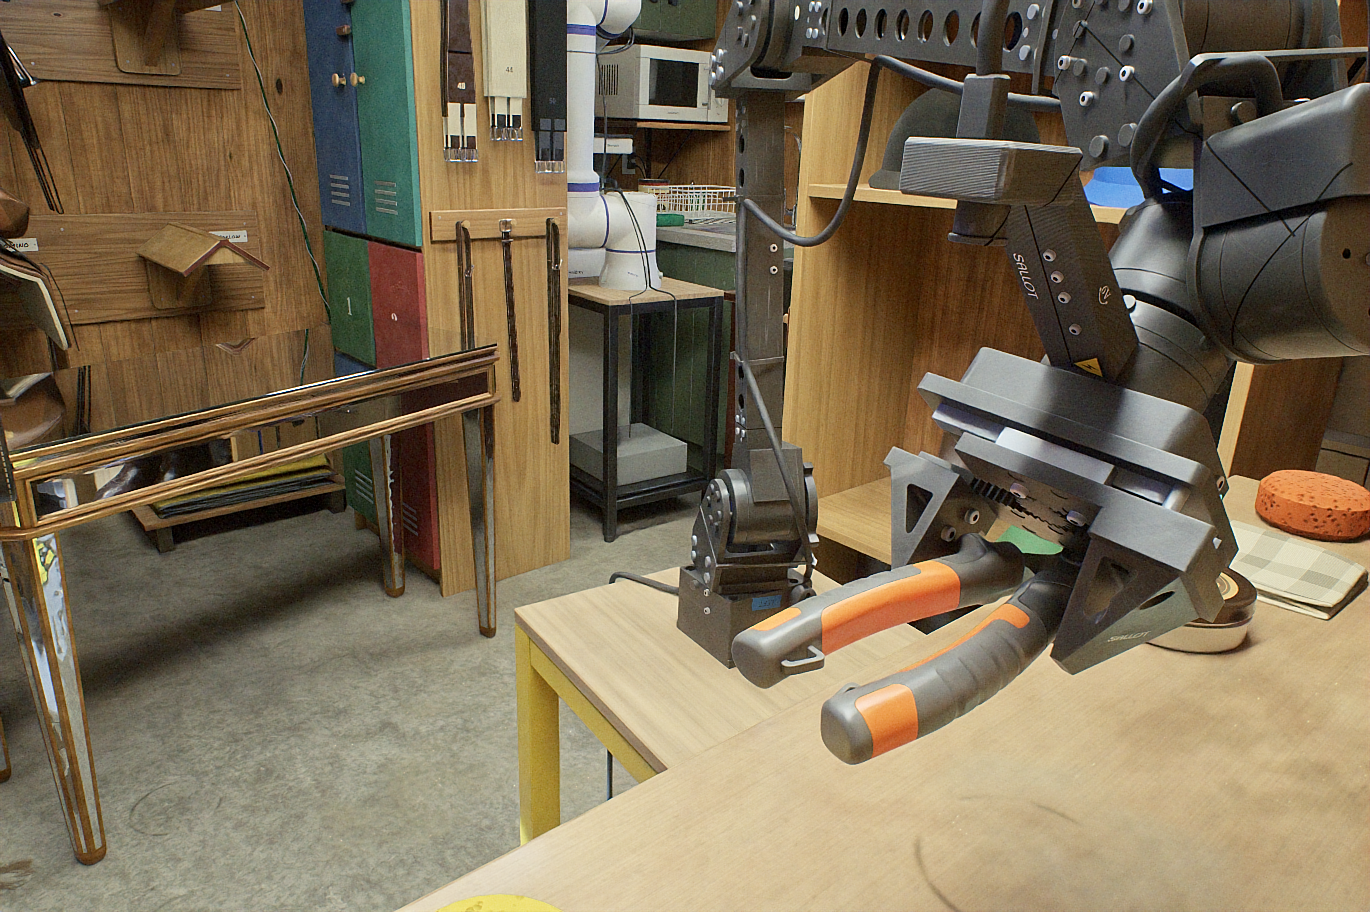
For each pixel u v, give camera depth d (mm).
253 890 1576
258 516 3073
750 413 802
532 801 996
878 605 327
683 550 2923
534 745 976
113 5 2658
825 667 864
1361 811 490
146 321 2972
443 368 2023
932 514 354
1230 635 637
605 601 973
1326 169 261
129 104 2792
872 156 1521
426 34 2144
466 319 2401
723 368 3262
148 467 1531
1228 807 490
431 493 2471
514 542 2687
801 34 645
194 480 1600
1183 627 633
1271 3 320
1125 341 315
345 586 2626
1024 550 1325
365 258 2506
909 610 335
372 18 2215
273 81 3029
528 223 2424
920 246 1669
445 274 2330
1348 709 581
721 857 445
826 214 1486
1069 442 311
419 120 2186
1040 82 397
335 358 1952
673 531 3061
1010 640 305
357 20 2276
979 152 250
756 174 770
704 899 420
